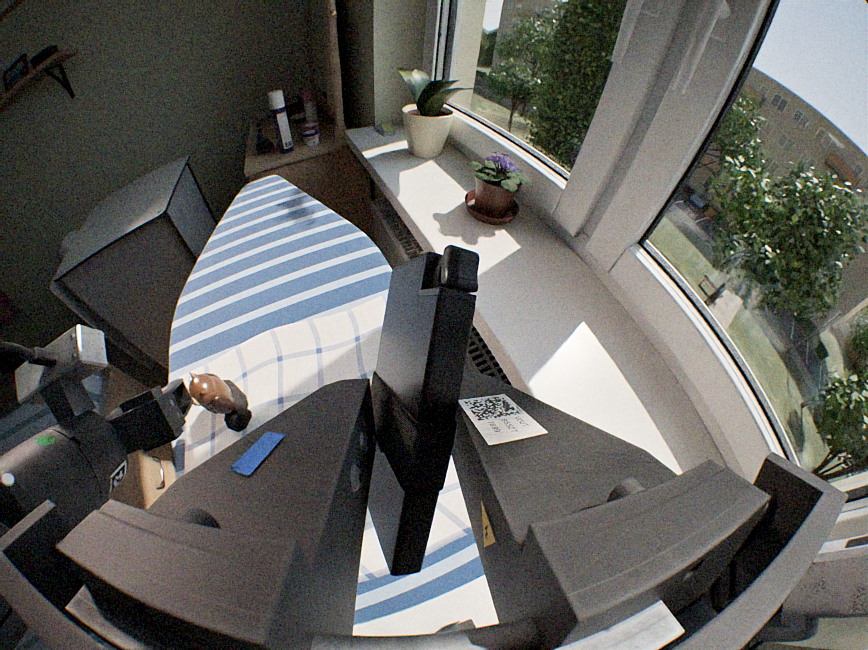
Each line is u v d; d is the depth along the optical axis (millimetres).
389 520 78
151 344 734
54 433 63
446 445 71
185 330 315
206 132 960
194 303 340
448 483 254
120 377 728
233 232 426
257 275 375
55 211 621
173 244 560
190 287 355
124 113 612
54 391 76
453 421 73
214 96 844
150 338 715
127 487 554
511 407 69
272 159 742
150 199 511
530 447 52
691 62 135
